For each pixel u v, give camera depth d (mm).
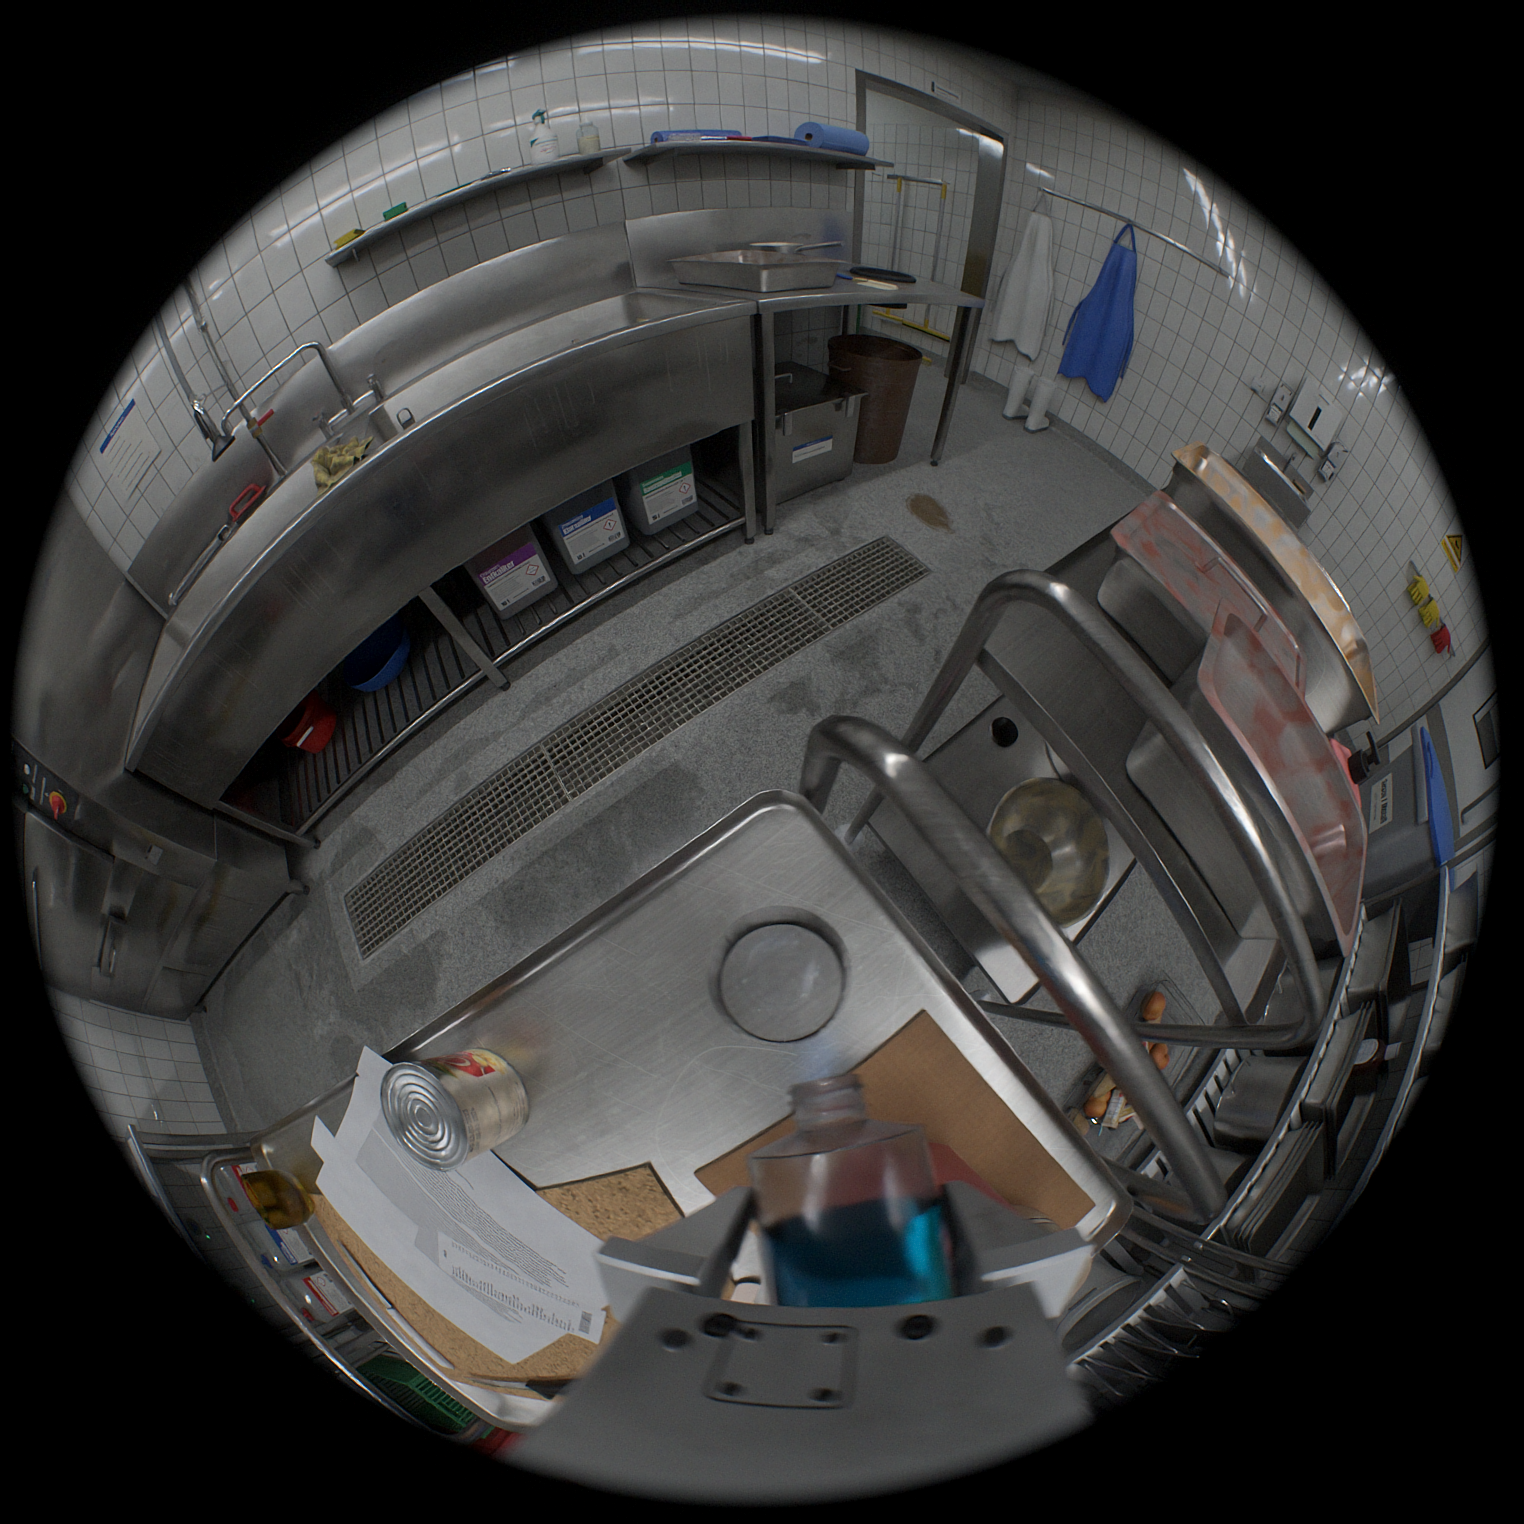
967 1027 280
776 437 1358
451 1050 277
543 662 1426
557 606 1523
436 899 1125
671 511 1411
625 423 916
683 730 1306
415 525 769
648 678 1416
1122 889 1059
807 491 1676
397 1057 268
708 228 892
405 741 1338
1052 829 876
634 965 310
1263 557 320
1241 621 244
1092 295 1111
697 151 507
